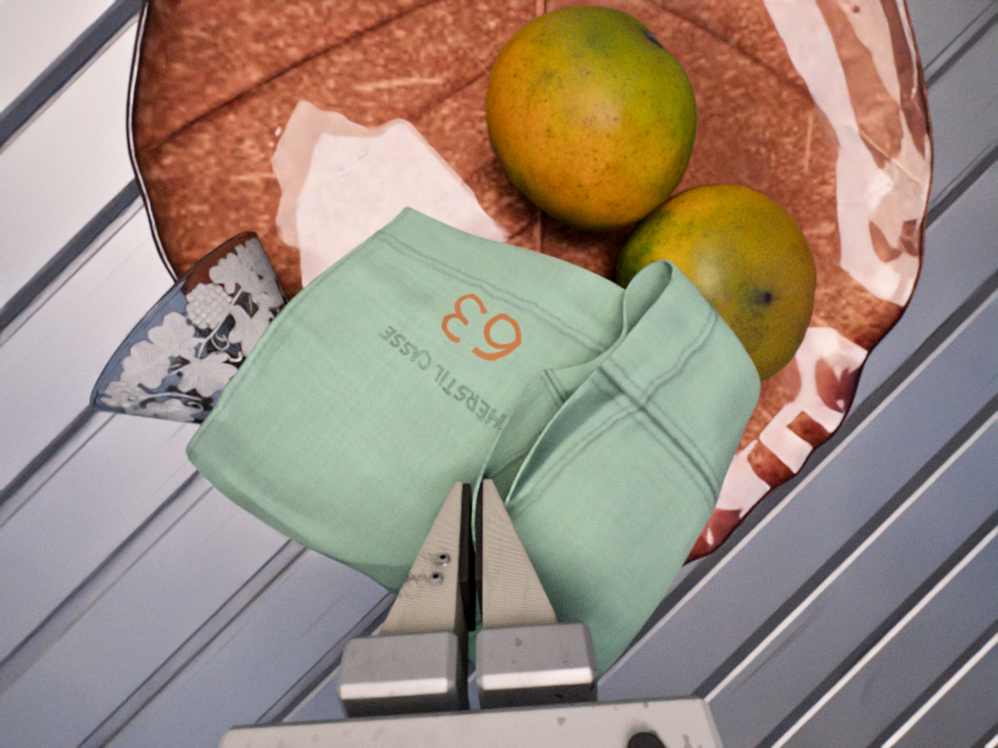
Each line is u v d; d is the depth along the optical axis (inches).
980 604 12.32
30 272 9.33
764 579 11.61
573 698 4.06
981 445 11.85
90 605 10.12
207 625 10.85
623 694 11.55
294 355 7.10
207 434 7.02
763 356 8.01
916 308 11.30
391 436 7.27
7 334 9.83
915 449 11.67
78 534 9.91
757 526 11.50
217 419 6.88
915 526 11.89
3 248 9.24
